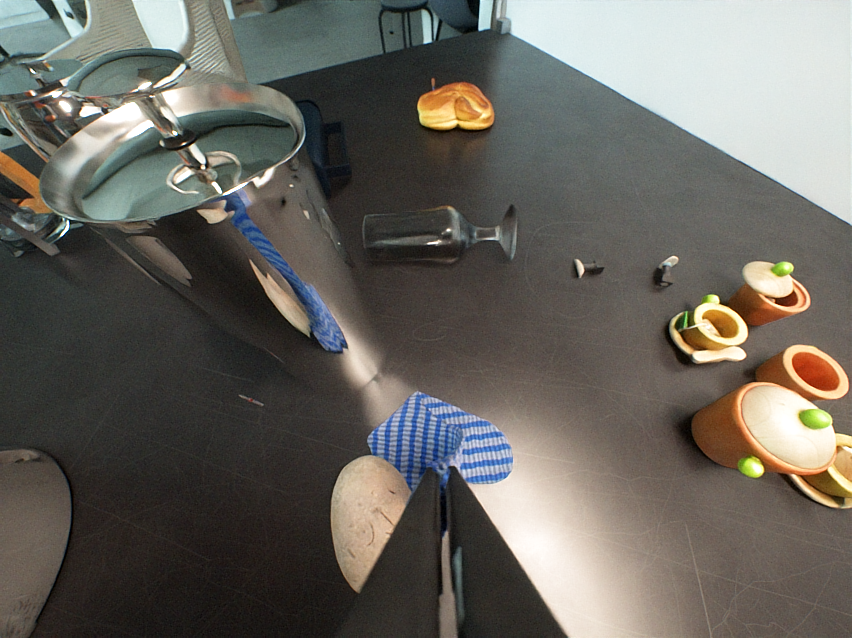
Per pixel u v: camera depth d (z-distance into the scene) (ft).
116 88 0.346
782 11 1.340
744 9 1.439
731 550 0.824
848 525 0.842
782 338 1.139
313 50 8.769
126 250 0.441
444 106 1.815
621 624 0.757
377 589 0.185
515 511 0.887
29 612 0.771
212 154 0.438
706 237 1.409
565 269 1.337
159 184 0.411
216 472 0.962
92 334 1.238
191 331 1.231
